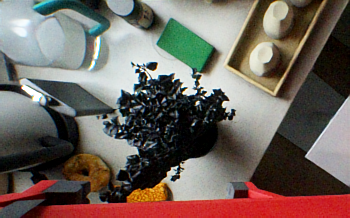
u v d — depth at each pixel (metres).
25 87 0.340
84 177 0.464
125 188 0.302
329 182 1.514
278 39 0.467
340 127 0.596
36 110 0.392
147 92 0.325
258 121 0.506
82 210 0.055
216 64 0.465
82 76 0.433
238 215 0.067
